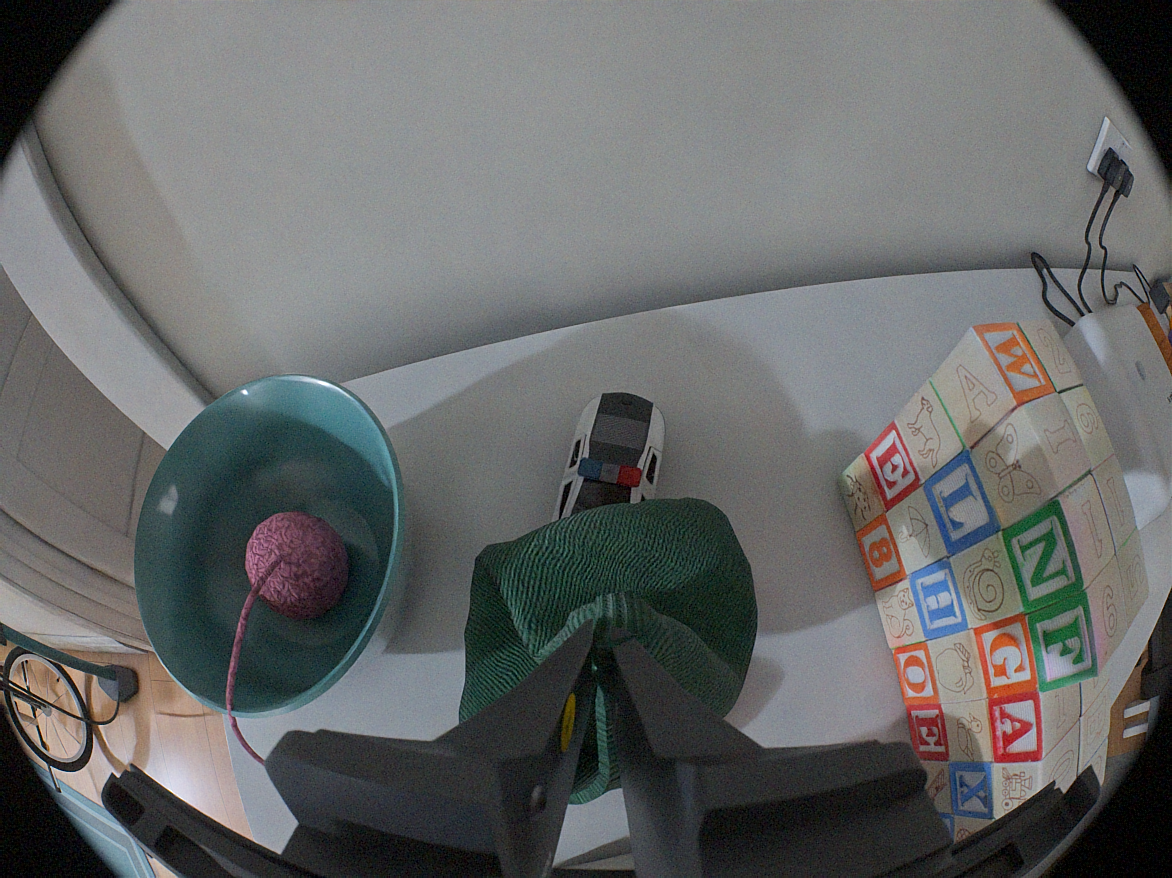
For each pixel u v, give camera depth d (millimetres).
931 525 153
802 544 210
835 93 184
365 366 282
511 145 187
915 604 164
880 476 188
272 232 183
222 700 120
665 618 124
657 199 233
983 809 95
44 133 58
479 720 68
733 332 271
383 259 220
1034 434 98
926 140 212
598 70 163
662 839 53
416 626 196
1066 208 273
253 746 161
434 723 175
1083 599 75
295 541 165
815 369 258
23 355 434
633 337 269
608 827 153
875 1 129
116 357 179
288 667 169
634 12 140
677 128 196
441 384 256
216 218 162
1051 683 82
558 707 74
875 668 179
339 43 121
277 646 178
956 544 139
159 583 147
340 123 152
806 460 231
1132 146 153
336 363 272
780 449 234
